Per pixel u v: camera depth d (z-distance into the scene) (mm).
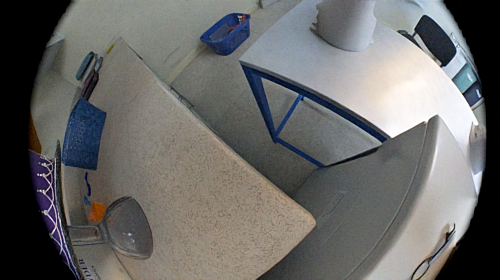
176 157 190
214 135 195
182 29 1213
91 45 507
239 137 1173
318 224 241
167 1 838
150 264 148
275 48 308
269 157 1081
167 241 157
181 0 936
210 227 154
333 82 256
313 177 731
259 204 152
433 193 59
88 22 333
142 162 204
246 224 148
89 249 94
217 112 1282
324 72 266
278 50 304
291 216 142
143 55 1061
